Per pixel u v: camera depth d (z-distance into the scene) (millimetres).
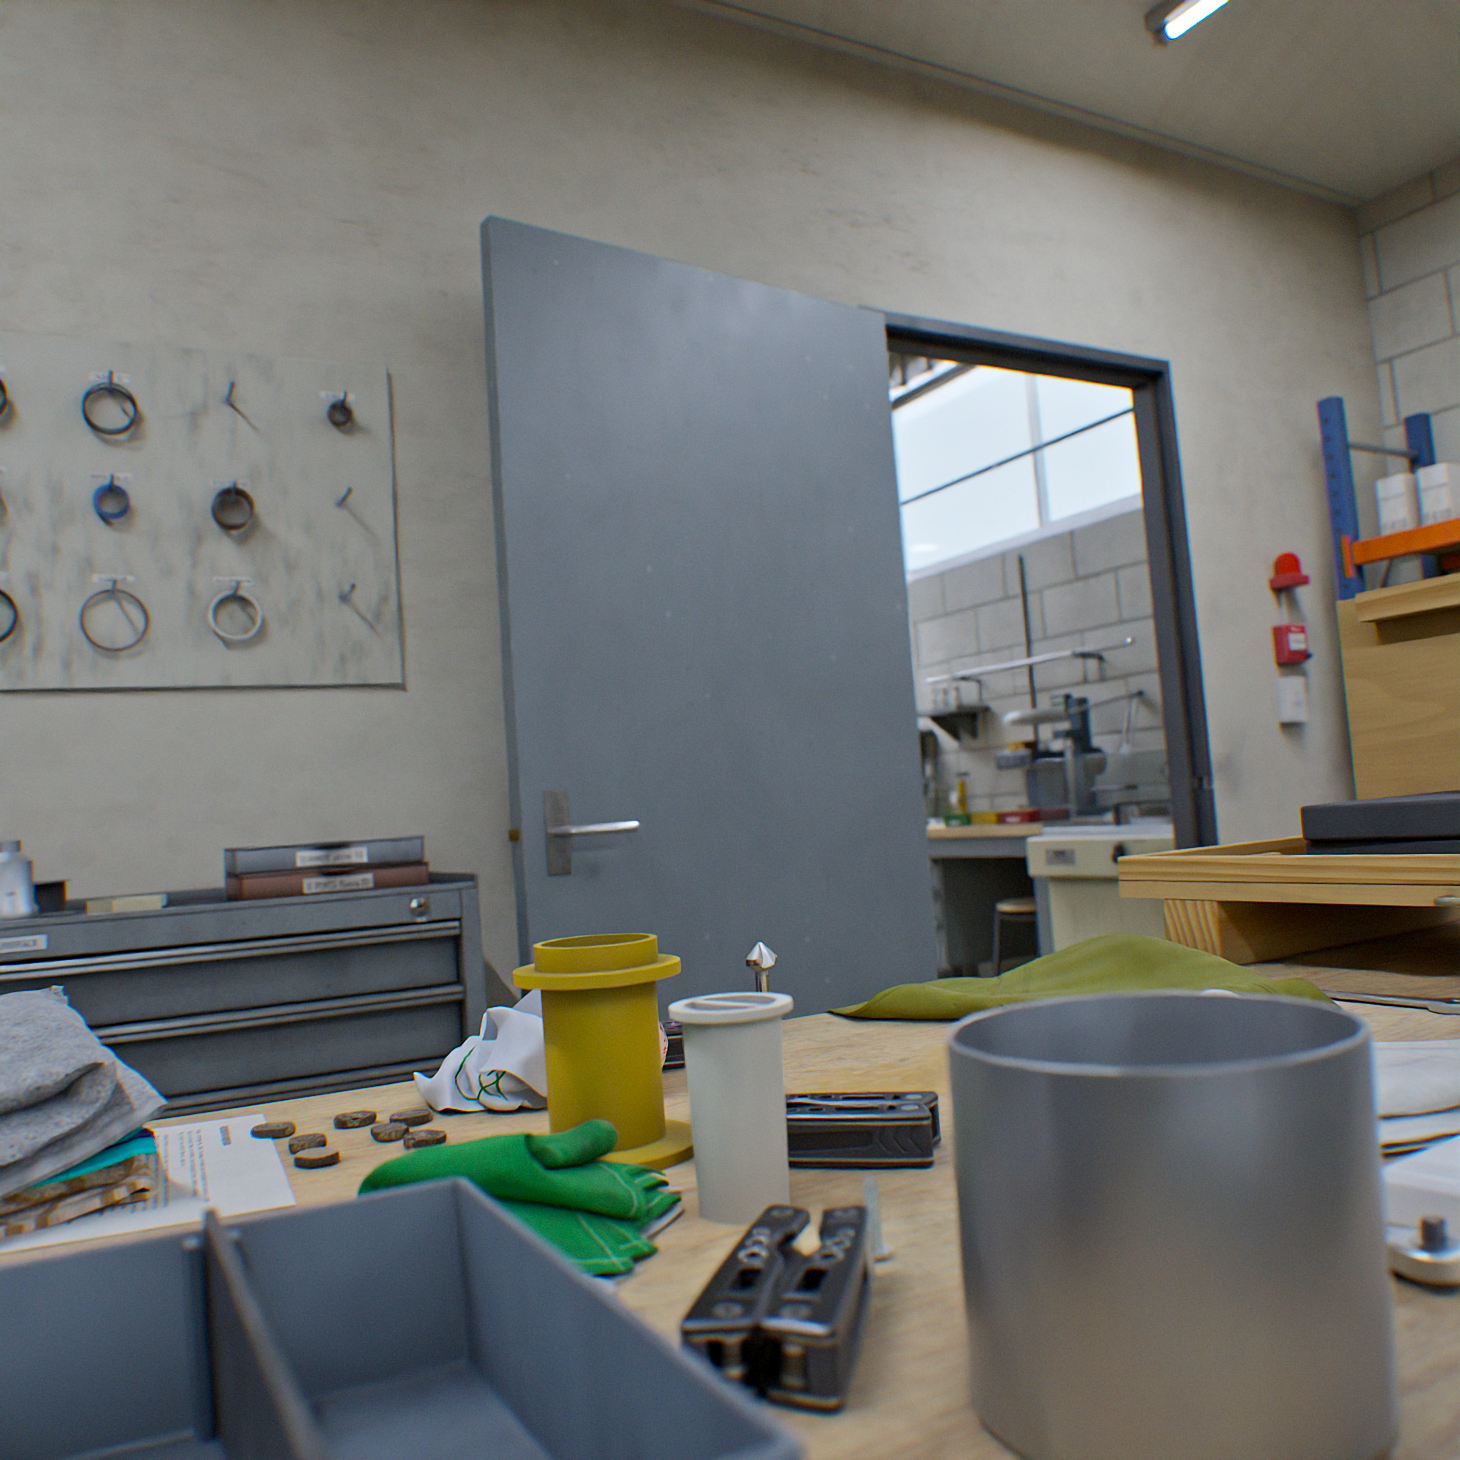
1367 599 1254
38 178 1898
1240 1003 364
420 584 2138
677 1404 238
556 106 2355
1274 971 1009
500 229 2078
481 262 2093
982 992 985
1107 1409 279
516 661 2017
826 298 2622
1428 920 1190
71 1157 533
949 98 2856
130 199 1963
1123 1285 278
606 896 2074
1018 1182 296
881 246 2709
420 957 1786
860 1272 377
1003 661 5066
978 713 5212
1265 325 3342
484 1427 325
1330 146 3242
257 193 2064
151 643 1910
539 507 2072
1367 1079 293
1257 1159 273
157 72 2001
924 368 5431
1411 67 2873
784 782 2330
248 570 1992
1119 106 3000
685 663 2220
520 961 2006
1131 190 3132
